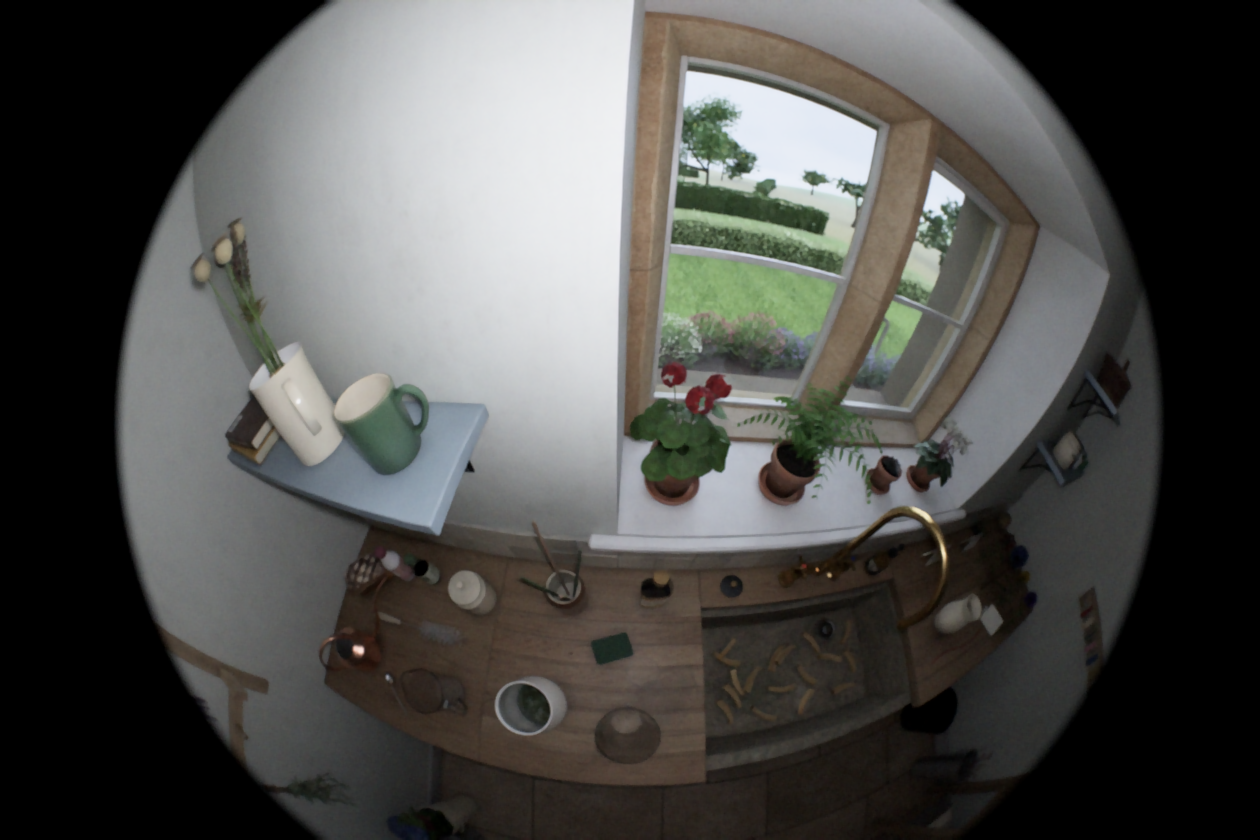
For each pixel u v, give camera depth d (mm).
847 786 609
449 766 703
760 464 829
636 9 106
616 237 249
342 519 664
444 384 371
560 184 212
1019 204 224
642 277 560
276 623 297
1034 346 376
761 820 574
